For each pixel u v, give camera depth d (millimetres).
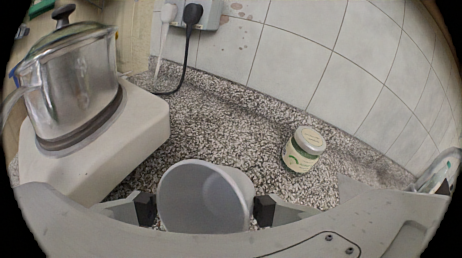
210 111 316
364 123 250
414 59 112
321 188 205
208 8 233
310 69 260
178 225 77
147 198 67
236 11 259
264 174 214
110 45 114
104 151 105
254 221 150
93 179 88
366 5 135
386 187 211
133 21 382
